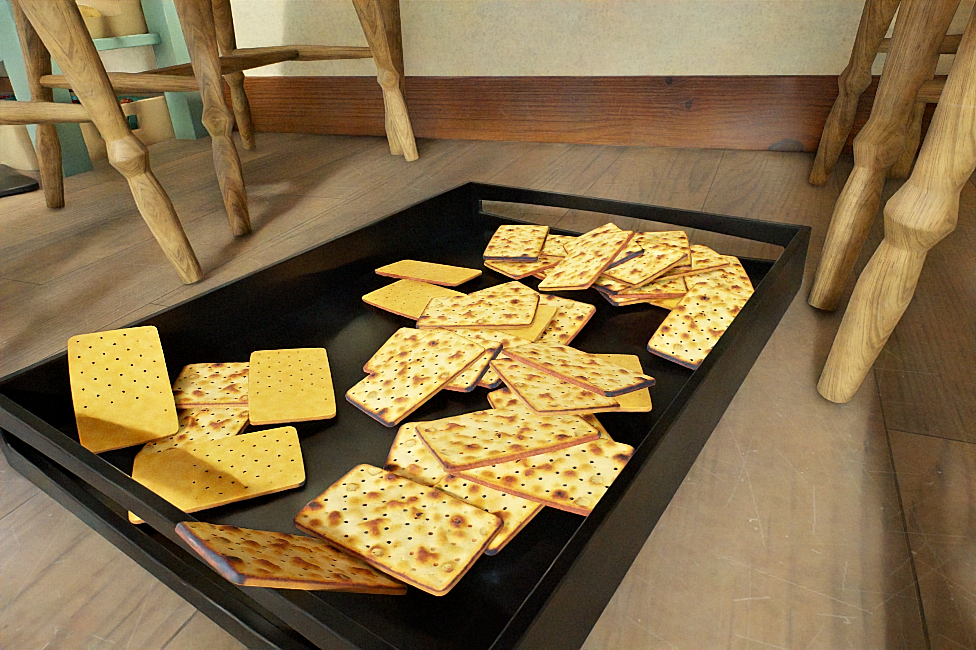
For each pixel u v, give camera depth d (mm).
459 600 291
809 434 398
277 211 865
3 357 540
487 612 285
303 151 1187
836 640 276
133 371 422
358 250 615
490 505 325
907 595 294
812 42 942
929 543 319
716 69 1004
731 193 835
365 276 626
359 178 996
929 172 330
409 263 635
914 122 819
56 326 587
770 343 497
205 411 427
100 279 683
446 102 1183
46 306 628
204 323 497
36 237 819
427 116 1210
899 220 345
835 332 507
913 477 361
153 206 607
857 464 372
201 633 295
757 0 945
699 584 305
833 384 416
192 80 734
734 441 396
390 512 317
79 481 378
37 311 618
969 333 495
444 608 288
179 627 298
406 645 273
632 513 298
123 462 391
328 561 279
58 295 650
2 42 1017
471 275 594
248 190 967
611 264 543
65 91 1078
